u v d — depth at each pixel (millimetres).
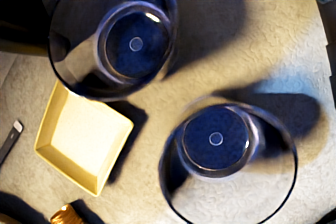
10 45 105
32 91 196
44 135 193
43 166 209
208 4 211
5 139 197
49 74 198
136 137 220
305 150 245
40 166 208
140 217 232
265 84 229
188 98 221
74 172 203
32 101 198
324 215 262
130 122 198
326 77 236
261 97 230
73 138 206
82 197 220
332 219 265
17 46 111
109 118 209
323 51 232
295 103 236
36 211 214
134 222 232
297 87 234
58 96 191
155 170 227
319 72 235
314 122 242
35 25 135
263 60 225
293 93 234
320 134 245
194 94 221
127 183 225
